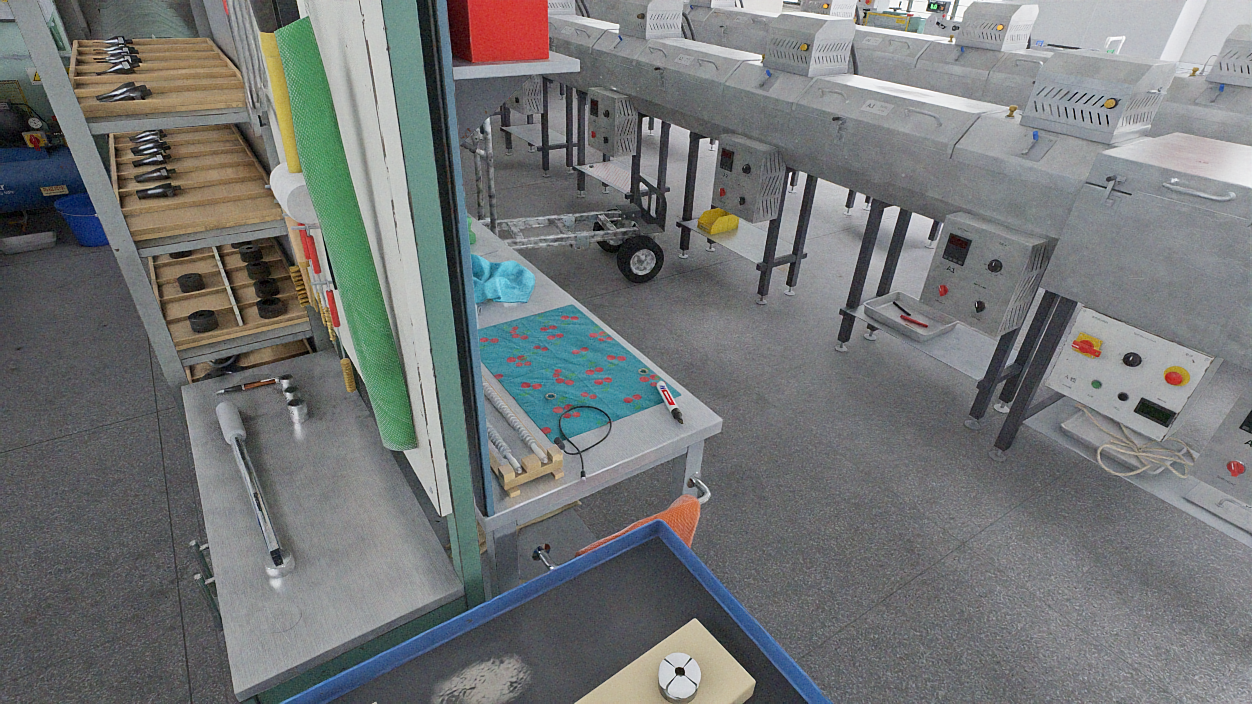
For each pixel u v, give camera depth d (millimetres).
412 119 607
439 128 676
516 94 4731
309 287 1148
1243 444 1763
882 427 2580
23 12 976
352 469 1148
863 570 1982
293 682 855
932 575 1978
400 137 610
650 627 922
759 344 3078
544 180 5005
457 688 837
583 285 3525
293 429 1233
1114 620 1873
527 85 4773
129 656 1664
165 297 1492
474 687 839
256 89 920
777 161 2967
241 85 1305
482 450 903
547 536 1811
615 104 3735
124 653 1671
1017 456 2464
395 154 613
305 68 602
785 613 1843
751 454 2411
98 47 1547
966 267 2259
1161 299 1846
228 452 1173
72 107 1054
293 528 1032
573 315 1502
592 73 3978
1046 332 2165
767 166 2946
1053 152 2055
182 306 1485
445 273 700
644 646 897
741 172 3040
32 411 2457
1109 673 1734
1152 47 5130
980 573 1992
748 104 2991
